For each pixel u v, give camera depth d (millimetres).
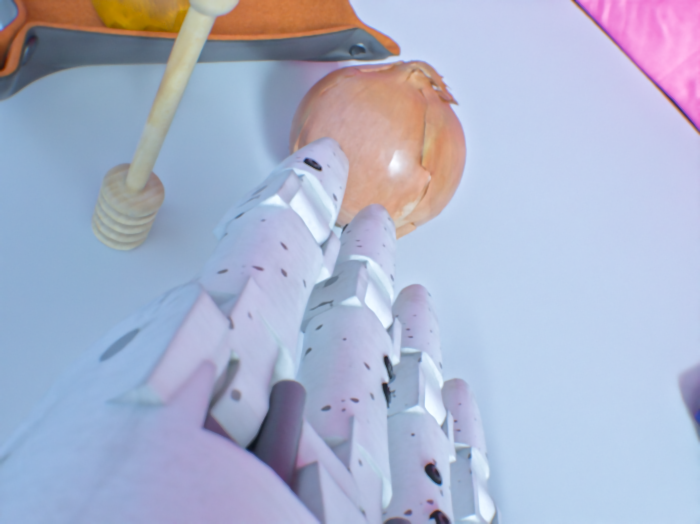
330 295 88
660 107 637
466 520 87
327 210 92
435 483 75
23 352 155
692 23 614
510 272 300
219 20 268
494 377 254
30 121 191
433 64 369
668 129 609
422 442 81
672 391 335
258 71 270
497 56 434
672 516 276
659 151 548
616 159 466
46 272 170
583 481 252
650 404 314
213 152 230
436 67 369
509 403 251
